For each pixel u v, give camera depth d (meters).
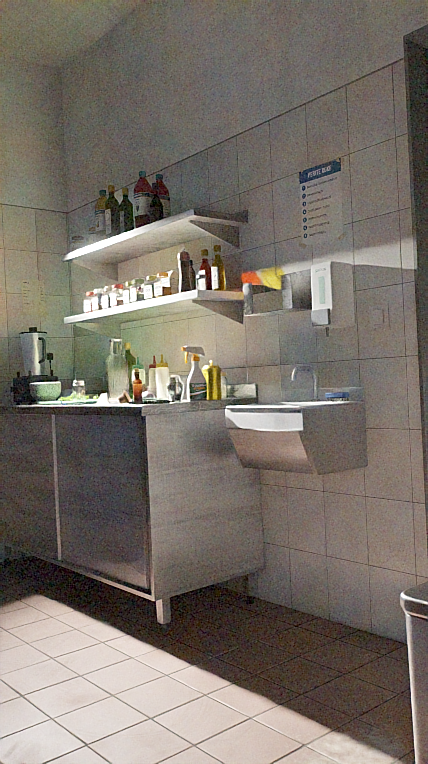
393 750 1.744
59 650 2.515
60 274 4.149
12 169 3.973
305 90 2.687
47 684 2.230
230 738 1.840
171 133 3.362
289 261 2.786
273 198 2.843
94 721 1.969
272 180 2.844
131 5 3.520
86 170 4.003
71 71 4.097
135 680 2.230
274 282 2.848
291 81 2.742
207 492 2.764
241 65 2.962
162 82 3.404
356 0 2.485
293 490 2.815
